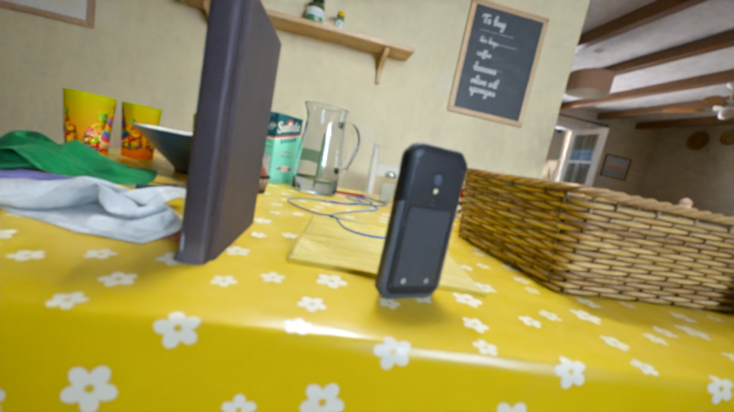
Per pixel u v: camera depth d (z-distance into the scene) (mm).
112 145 1579
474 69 1730
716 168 5116
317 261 306
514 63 1753
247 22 245
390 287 259
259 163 377
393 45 1507
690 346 298
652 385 232
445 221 270
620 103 5070
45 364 173
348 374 199
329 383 198
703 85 3575
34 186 327
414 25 1667
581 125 5845
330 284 272
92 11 1468
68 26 1479
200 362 186
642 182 6189
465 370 210
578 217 356
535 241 403
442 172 258
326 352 196
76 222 290
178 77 1567
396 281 260
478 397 213
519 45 1740
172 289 212
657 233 370
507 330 252
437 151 252
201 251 256
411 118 1742
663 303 409
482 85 1750
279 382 194
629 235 361
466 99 1751
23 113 1511
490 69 1741
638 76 3938
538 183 402
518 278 404
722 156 5069
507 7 1698
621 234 360
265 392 194
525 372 216
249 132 307
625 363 239
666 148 5899
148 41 1527
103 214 320
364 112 1706
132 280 214
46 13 1448
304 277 275
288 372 194
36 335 172
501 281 377
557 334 264
